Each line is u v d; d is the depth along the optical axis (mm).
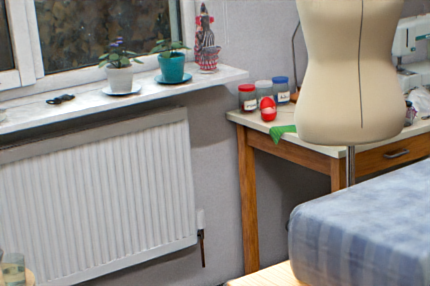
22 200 3477
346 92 3003
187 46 3920
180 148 3816
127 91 3533
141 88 3609
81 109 3393
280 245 4442
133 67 3520
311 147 3621
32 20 3494
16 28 3445
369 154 3647
